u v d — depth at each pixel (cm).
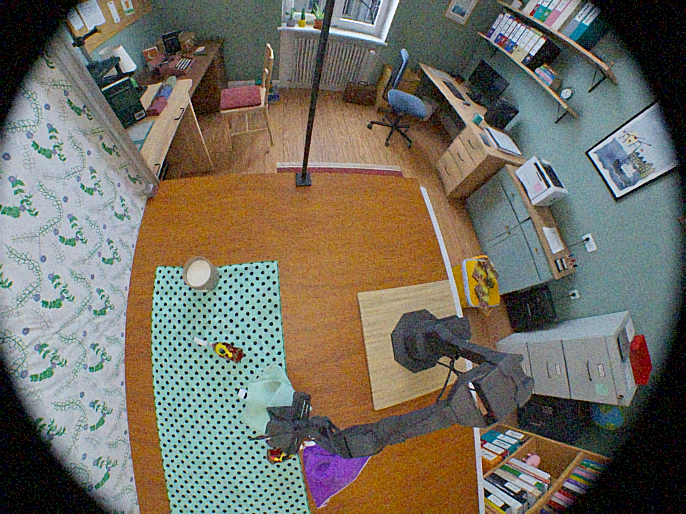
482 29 162.1
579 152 114.7
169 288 56.1
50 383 20.1
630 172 78.7
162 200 66.3
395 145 233.5
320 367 57.3
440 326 51.3
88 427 24.7
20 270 18.6
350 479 42.3
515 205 152.1
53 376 21.2
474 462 49.6
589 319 107.0
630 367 61.9
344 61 212.5
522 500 50.6
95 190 38.5
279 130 207.5
